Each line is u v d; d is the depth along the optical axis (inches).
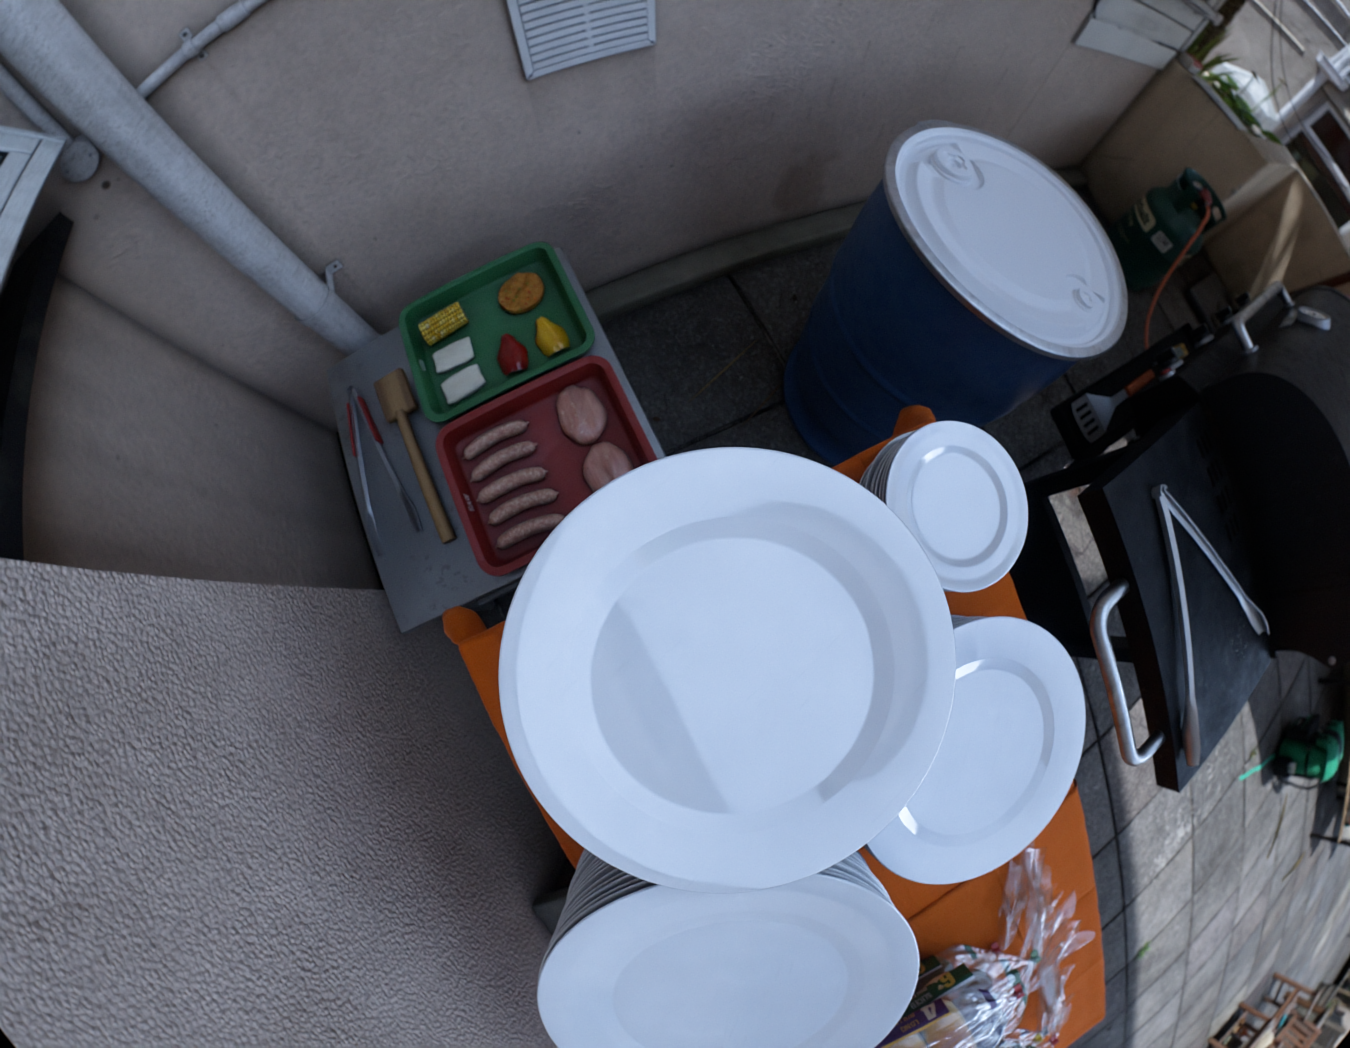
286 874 13.27
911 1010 13.15
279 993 8.68
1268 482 14.70
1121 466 18.41
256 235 20.54
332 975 11.56
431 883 21.80
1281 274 41.78
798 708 11.34
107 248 14.65
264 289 24.28
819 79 31.90
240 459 31.57
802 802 10.88
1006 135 45.69
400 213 29.43
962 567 17.06
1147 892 40.50
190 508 24.18
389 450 32.30
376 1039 10.62
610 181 36.80
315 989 10.27
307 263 28.26
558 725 10.94
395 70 18.62
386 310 38.17
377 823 20.96
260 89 14.38
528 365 33.15
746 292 53.28
